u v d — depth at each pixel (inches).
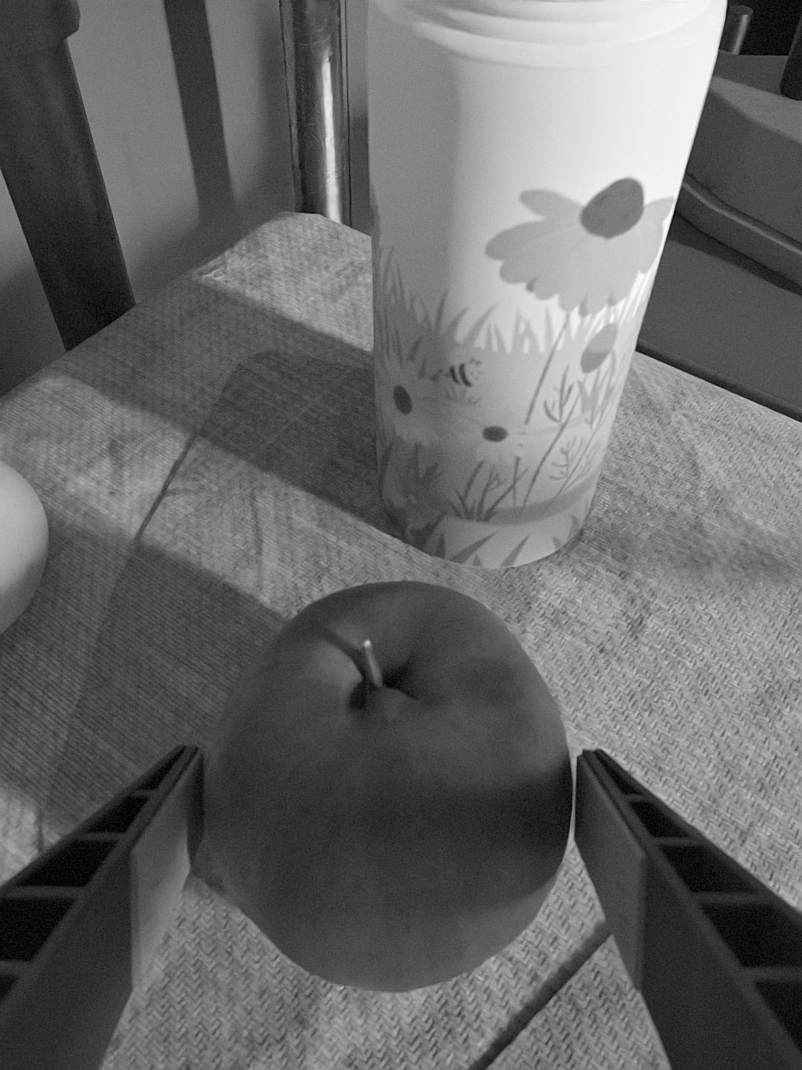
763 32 53.11
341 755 5.20
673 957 4.14
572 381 7.22
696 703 8.36
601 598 9.08
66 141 11.11
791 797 7.80
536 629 8.83
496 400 7.28
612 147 5.58
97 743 7.92
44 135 10.88
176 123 18.16
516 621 8.83
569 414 7.54
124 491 9.87
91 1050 4.00
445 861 5.10
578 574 9.27
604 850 5.33
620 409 10.87
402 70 5.62
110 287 12.87
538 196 5.79
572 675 8.51
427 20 5.35
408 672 5.76
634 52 5.18
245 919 7.01
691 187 14.50
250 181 20.90
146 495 9.84
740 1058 3.34
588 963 6.86
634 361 11.47
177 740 7.96
